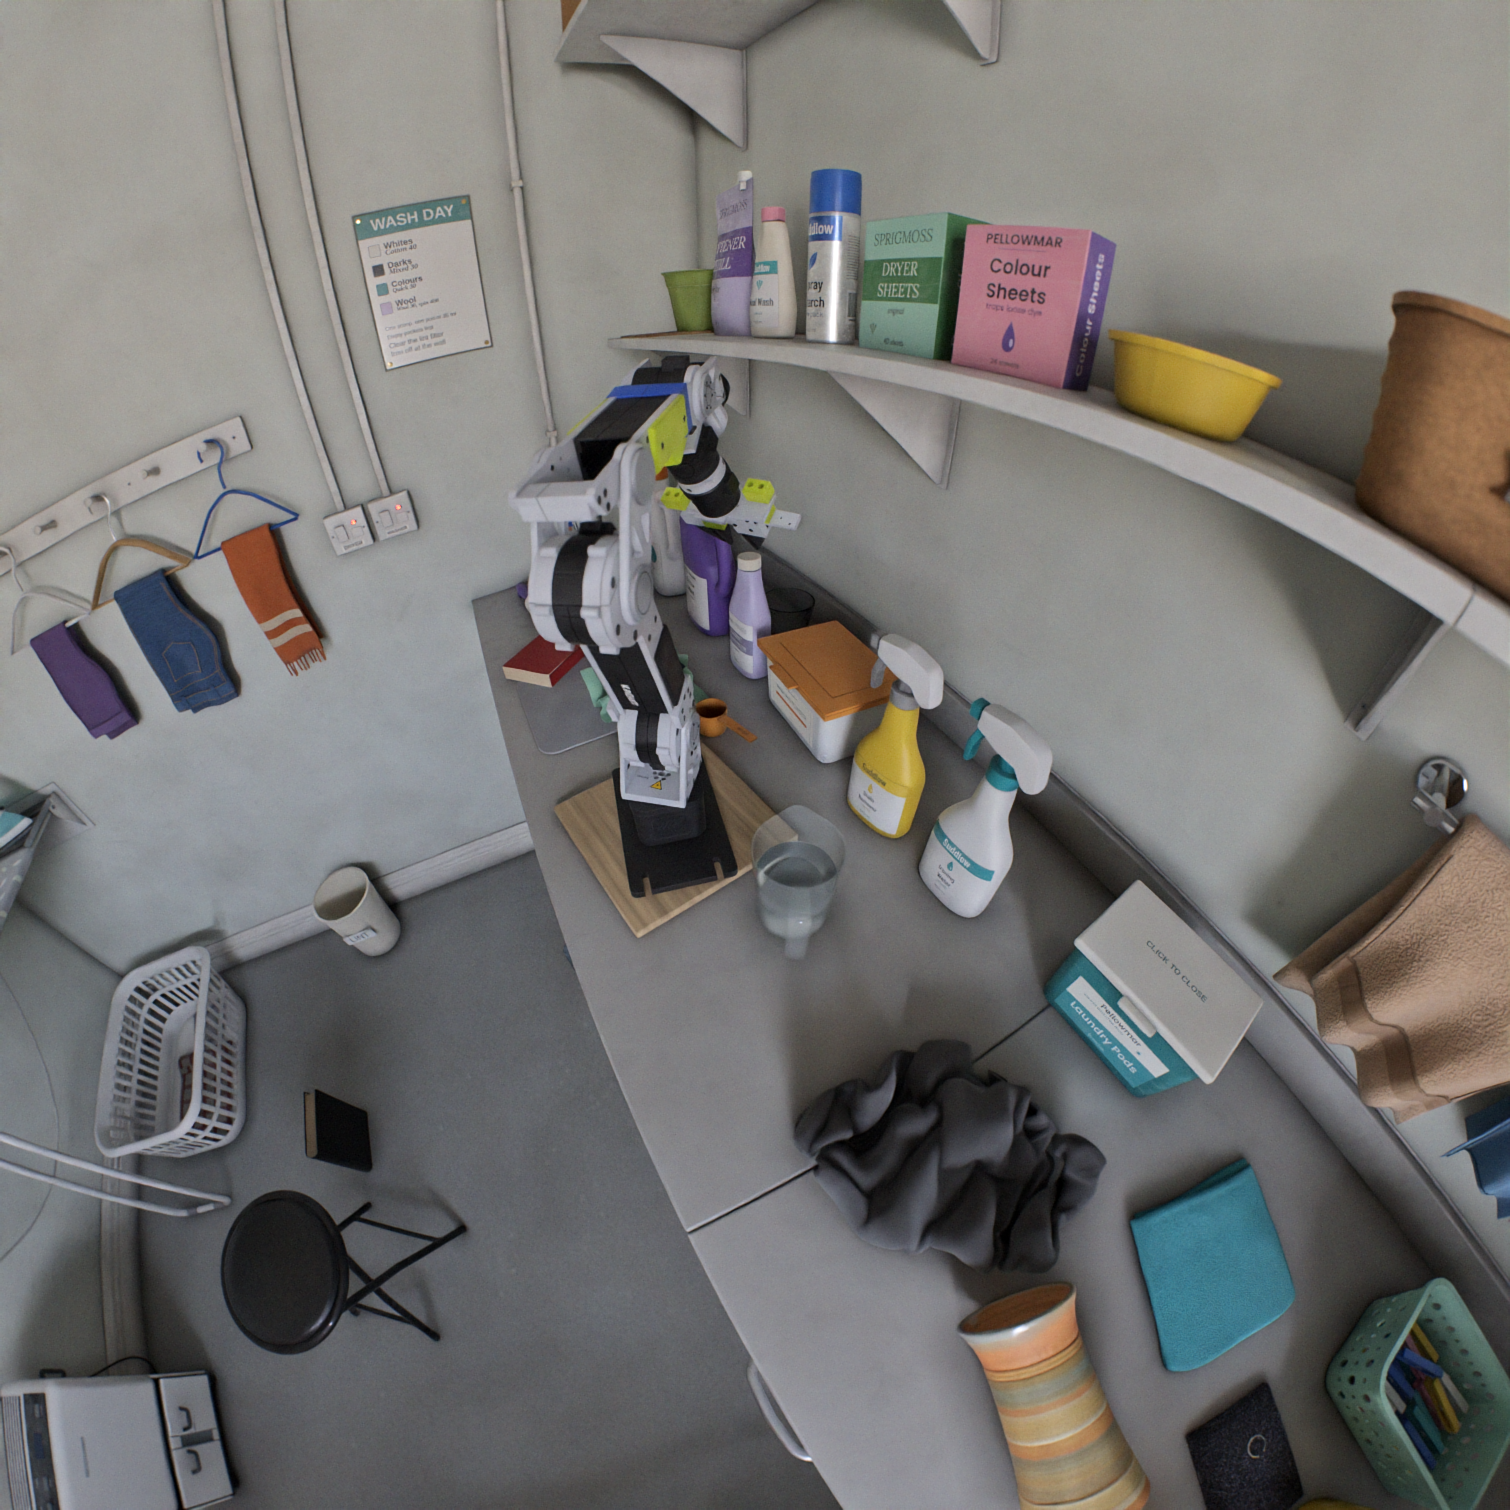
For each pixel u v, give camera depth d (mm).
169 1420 413
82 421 509
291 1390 641
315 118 418
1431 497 132
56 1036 843
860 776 670
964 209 422
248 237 499
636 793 618
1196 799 489
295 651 978
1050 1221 330
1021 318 317
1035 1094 462
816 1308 344
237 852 1233
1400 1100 244
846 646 801
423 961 1501
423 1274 908
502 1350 812
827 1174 379
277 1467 496
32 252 280
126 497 632
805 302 714
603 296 882
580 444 366
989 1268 325
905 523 753
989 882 549
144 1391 414
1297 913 403
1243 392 209
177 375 576
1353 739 321
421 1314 841
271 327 624
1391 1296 218
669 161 729
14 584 564
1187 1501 171
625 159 698
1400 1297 206
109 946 1119
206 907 1266
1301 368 251
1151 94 207
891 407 549
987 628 692
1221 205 228
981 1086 443
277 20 258
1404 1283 233
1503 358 75
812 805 733
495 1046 1334
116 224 349
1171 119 211
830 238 440
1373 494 160
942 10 271
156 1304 674
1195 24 139
